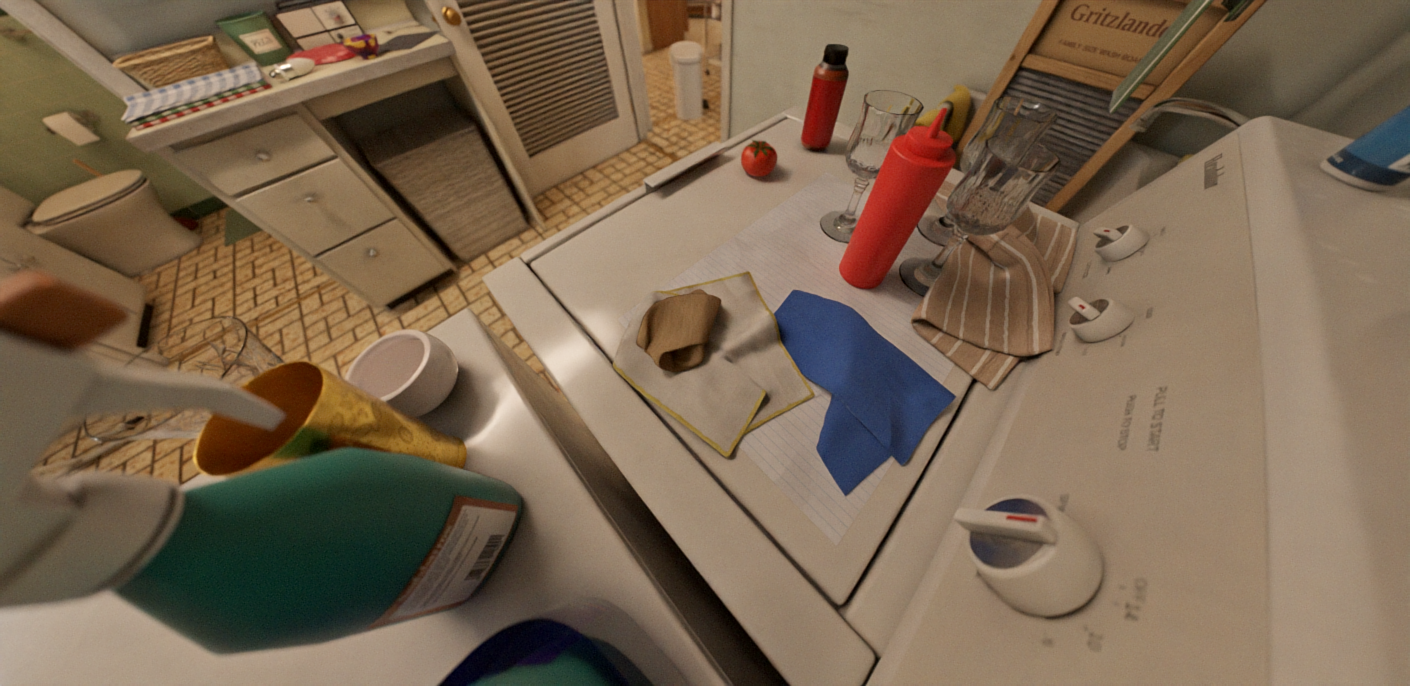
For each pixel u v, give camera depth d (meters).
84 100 1.532
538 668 0.127
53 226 1.422
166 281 1.708
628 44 1.929
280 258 1.789
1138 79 0.431
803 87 1.246
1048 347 0.299
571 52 1.701
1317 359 0.135
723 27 1.319
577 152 2.059
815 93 0.486
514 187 1.730
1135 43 0.570
